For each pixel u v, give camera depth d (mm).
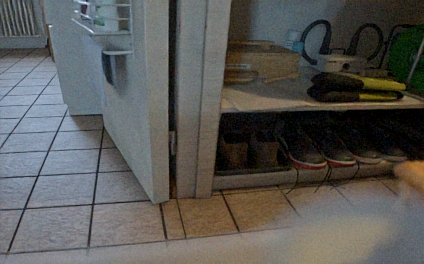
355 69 1340
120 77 986
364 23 1367
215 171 1036
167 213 989
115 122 1243
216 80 806
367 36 1411
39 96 1907
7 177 1115
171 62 903
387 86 978
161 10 669
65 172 1167
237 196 1088
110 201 1028
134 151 1065
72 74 1533
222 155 1097
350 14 1329
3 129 1468
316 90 994
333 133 1205
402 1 1332
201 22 719
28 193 1037
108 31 732
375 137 1264
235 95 975
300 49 1247
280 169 1080
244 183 1128
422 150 1163
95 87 974
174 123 942
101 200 1029
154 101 796
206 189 1041
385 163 1181
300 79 1217
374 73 1313
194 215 987
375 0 1308
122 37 857
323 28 1348
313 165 1077
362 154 1161
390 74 1364
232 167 1057
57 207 984
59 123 1560
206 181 1018
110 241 865
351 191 1143
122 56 904
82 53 1480
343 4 1295
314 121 1305
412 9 1365
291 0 1246
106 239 871
